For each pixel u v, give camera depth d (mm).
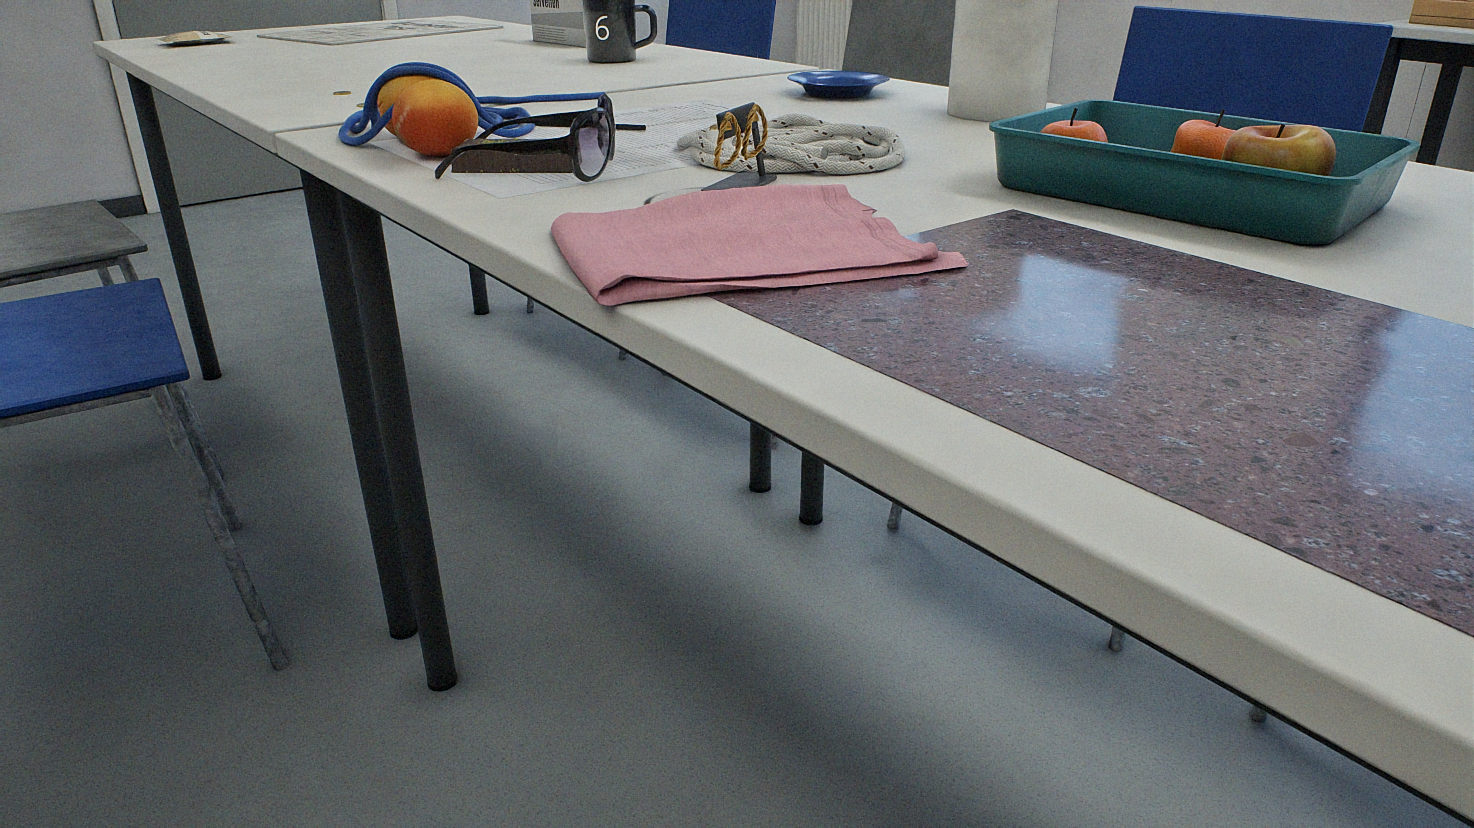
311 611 1515
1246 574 333
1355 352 504
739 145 783
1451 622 308
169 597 1545
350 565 1624
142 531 1714
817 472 1687
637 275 564
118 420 2102
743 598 1544
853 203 739
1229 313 555
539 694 1352
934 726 1296
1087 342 516
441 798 1189
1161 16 1605
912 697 1345
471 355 2412
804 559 1638
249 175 3815
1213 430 427
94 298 1424
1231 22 1525
